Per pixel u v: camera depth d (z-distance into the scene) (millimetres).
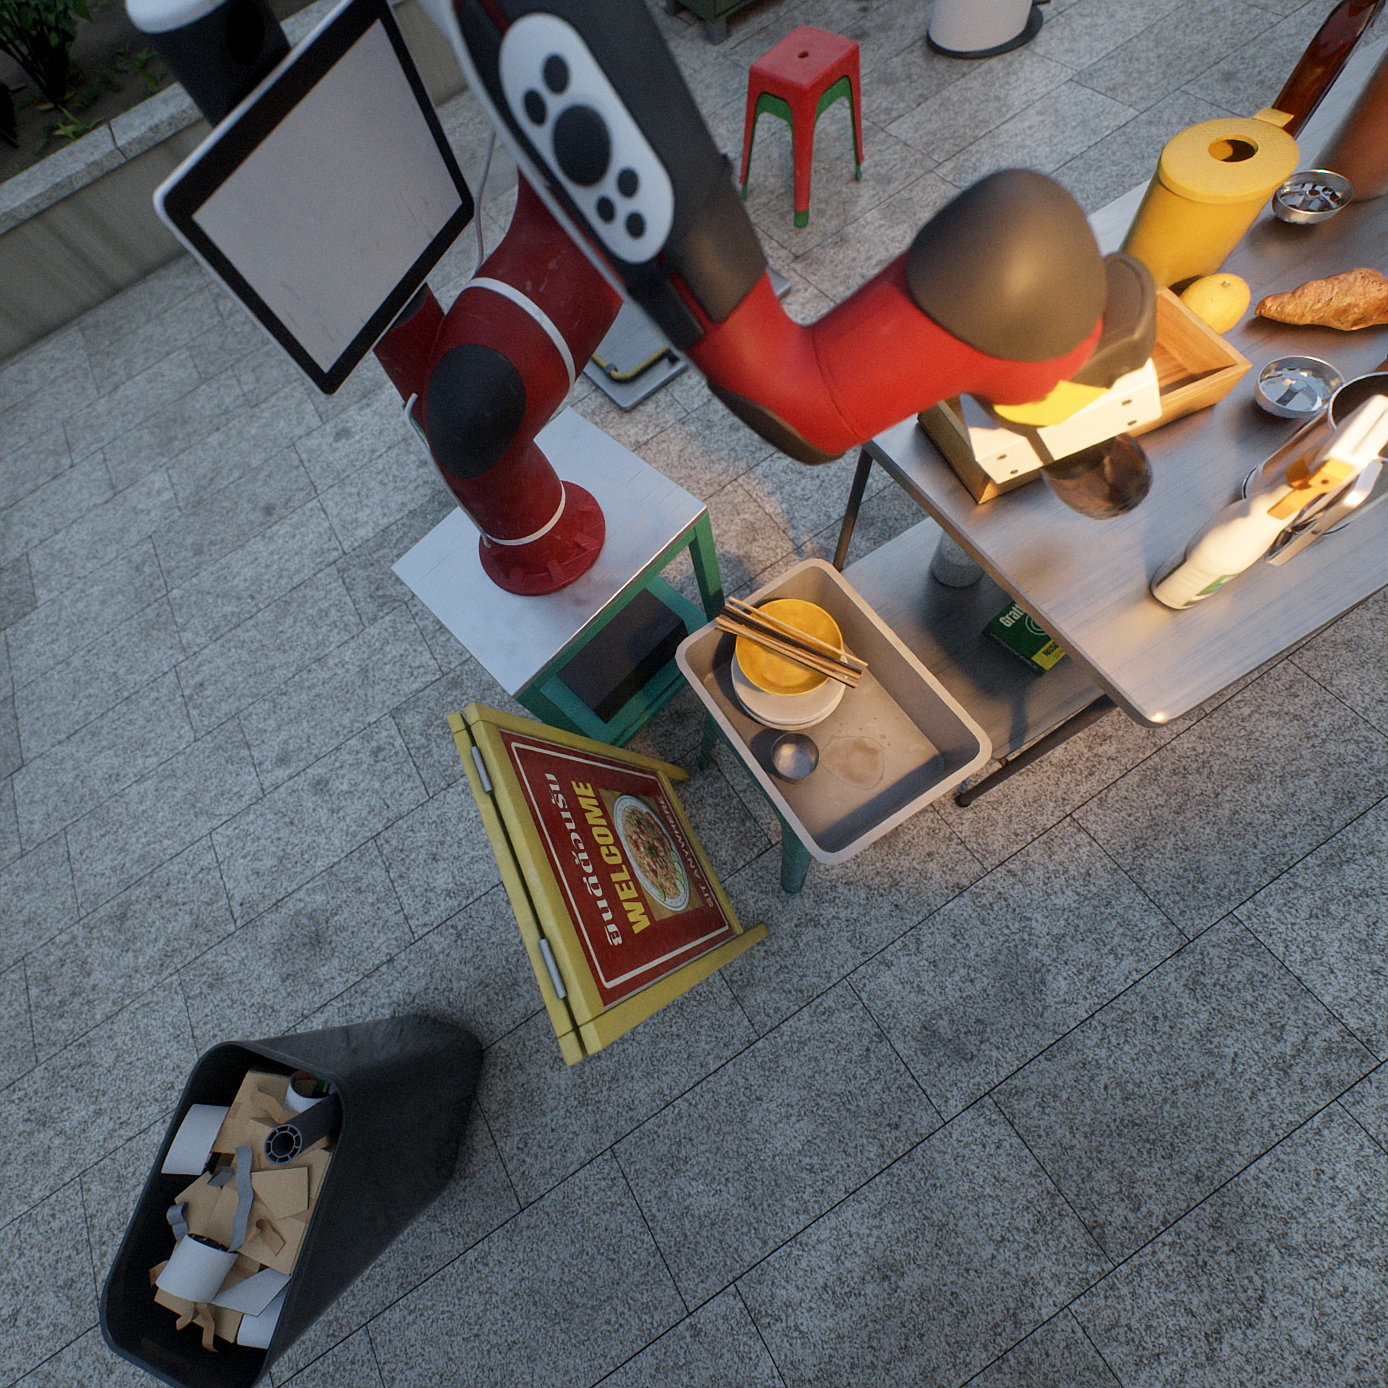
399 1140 1004
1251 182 645
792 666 899
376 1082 946
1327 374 653
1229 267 751
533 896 643
